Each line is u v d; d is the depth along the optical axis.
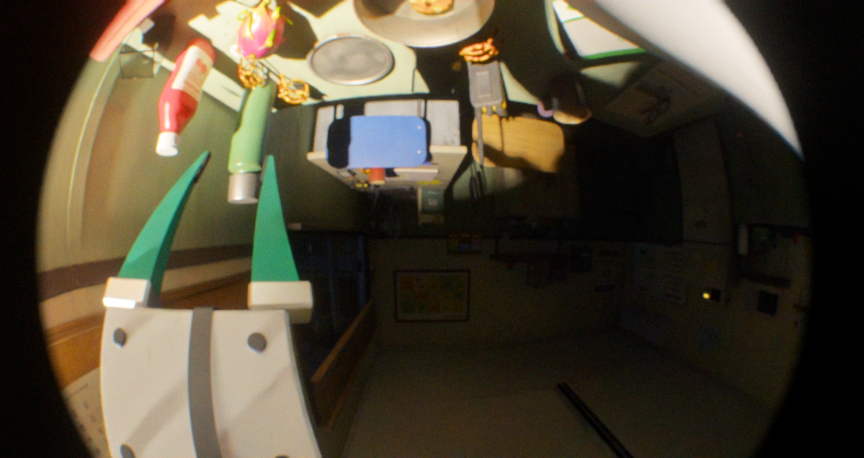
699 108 0.227
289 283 0.082
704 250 1.036
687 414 0.769
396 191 1.788
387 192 1.829
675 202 1.714
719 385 0.758
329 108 0.936
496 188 2.497
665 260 1.928
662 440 0.711
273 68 0.317
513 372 2.130
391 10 0.226
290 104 0.475
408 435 1.357
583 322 2.782
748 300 0.563
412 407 1.678
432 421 1.509
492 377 2.079
